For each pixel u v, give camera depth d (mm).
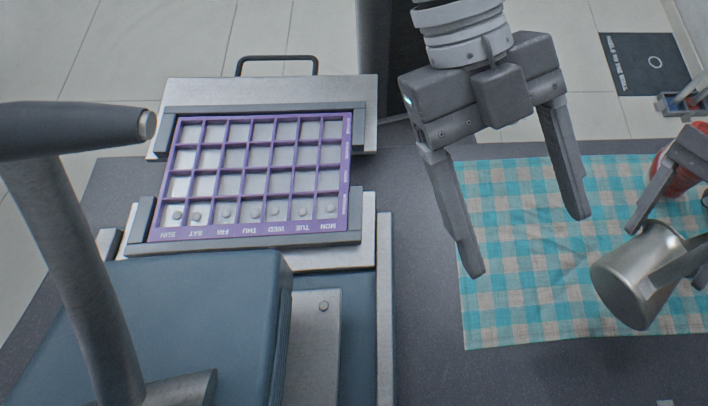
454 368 663
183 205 692
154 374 392
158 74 1803
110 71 1784
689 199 848
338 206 705
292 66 1894
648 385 682
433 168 349
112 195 731
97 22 1892
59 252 268
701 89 2060
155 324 408
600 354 695
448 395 645
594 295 739
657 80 2080
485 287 726
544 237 779
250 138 747
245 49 1911
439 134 339
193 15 1969
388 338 621
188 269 433
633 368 691
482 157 842
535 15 2206
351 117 786
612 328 716
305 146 767
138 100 1736
